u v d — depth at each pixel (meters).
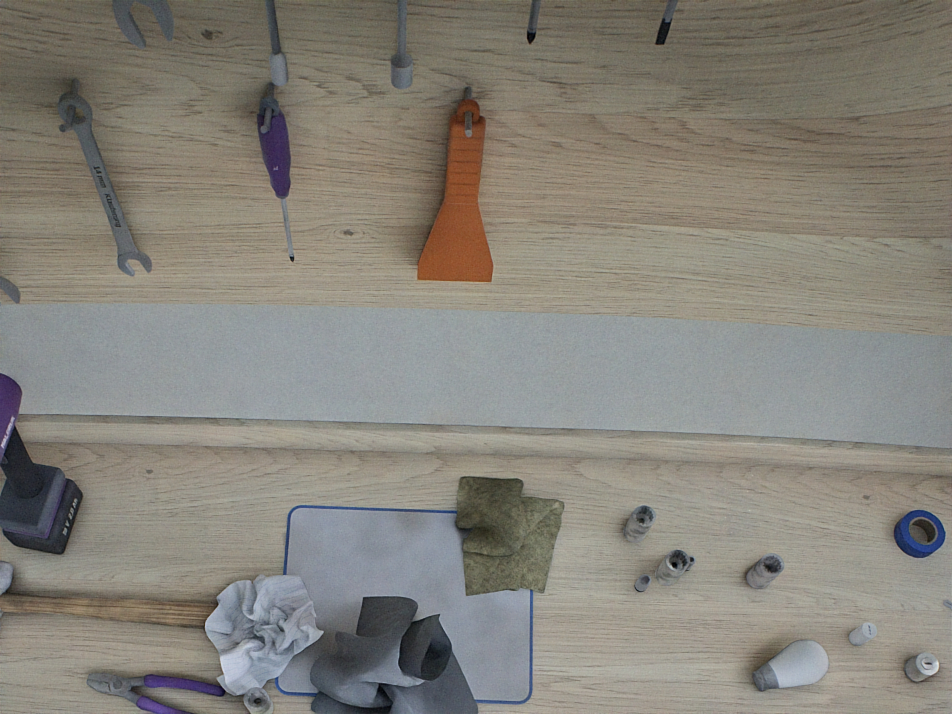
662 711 1.071
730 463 1.154
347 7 0.570
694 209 0.722
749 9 0.568
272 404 1.089
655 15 0.569
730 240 0.754
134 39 0.570
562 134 0.658
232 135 0.670
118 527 1.139
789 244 0.753
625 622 1.100
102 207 0.746
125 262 0.777
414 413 1.096
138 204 0.742
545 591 1.112
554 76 0.610
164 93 0.635
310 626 1.065
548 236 0.764
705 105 0.627
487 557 1.109
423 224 0.757
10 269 0.823
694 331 0.921
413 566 1.118
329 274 0.823
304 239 0.780
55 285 0.845
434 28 0.580
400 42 0.563
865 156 0.665
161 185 0.721
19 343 0.982
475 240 0.743
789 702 1.073
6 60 0.619
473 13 0.570
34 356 1.006
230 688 1.045
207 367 1.020
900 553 1.121
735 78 0.607
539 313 0.907
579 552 1.124
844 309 0.829
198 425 1.119
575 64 0.601
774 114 0.632
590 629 1.098
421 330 0.942
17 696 1.083
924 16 0.585
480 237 0.739
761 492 1.144
